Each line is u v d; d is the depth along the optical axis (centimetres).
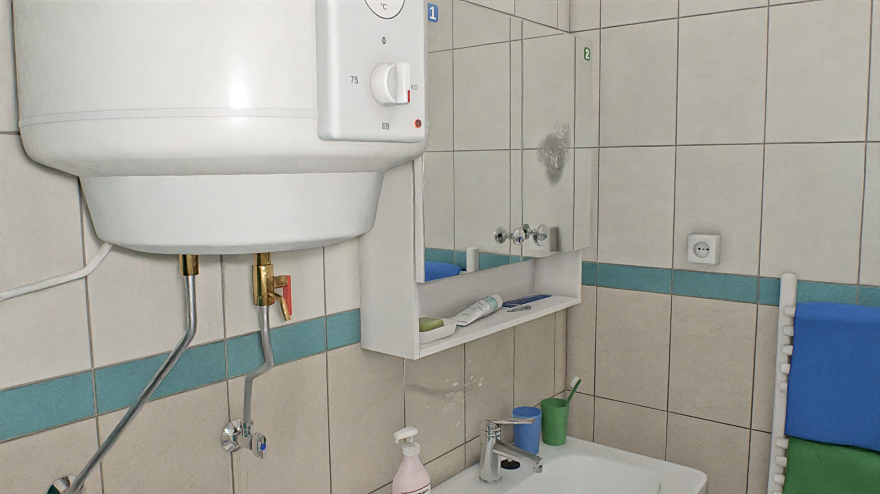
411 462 127.5
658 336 172.4
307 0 57.3
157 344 95.0
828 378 138.5
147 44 54.5
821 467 140.4
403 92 59.9
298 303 114.4
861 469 135.5
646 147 169.7
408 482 126.3
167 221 62.3
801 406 141.6
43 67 58.1
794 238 150.1
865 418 134.6
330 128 57.9
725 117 157.0
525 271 168.8
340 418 123.7
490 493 143.0
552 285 169.1
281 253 110.9
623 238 175.8
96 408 88.9
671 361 170.8
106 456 90.1
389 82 59.7
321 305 118.4
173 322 96.7
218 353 102.8
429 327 126.5
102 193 64.5
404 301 118.6
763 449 158.4
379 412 131.7
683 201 165.1
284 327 112.4
